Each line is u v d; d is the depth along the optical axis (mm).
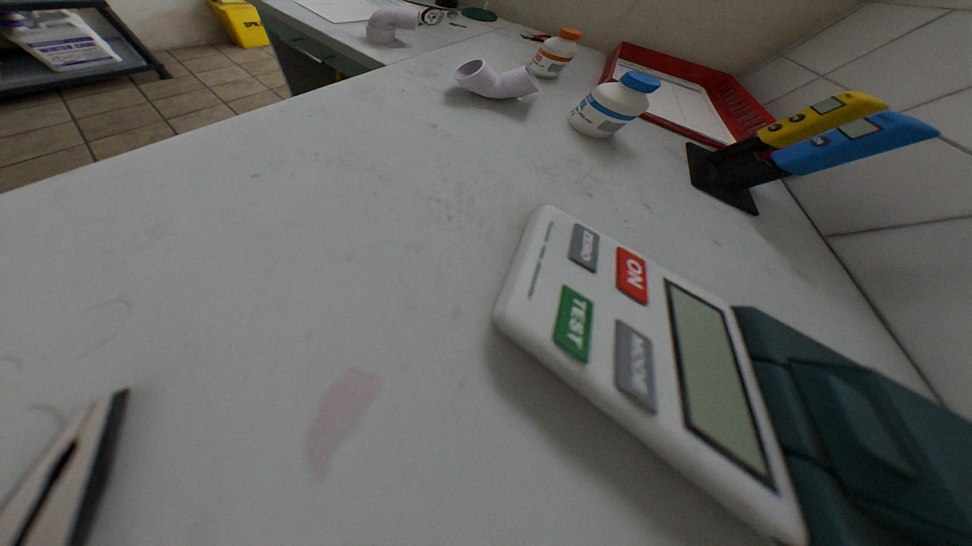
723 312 147
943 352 163
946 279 180
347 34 466
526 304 132
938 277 183
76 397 101
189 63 1416
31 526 77
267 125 241
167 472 92
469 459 106
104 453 88
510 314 129
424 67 410
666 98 474
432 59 442
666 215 240
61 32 973
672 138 366
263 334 125
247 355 118
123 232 149
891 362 168
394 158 236
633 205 242
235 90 1295
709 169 307
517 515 97
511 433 114
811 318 183
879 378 102
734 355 130
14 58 1051
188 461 94
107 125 981
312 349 124
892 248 210
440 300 150
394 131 268
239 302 133
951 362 158
